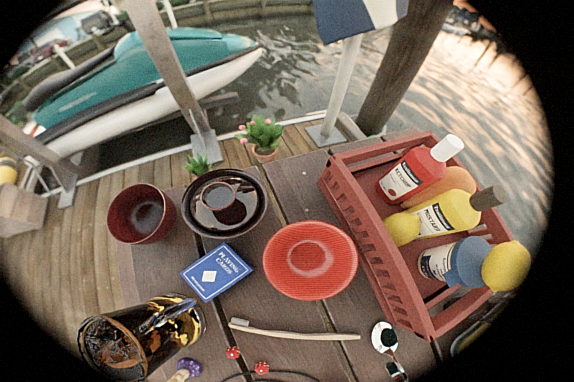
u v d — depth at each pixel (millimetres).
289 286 198
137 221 283
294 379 146
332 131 1320
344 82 836
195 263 243
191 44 1081
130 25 908
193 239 282
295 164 349
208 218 220
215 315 212
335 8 418
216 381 146
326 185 286
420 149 190
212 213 220
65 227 1019
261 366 154
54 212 1097
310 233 247
